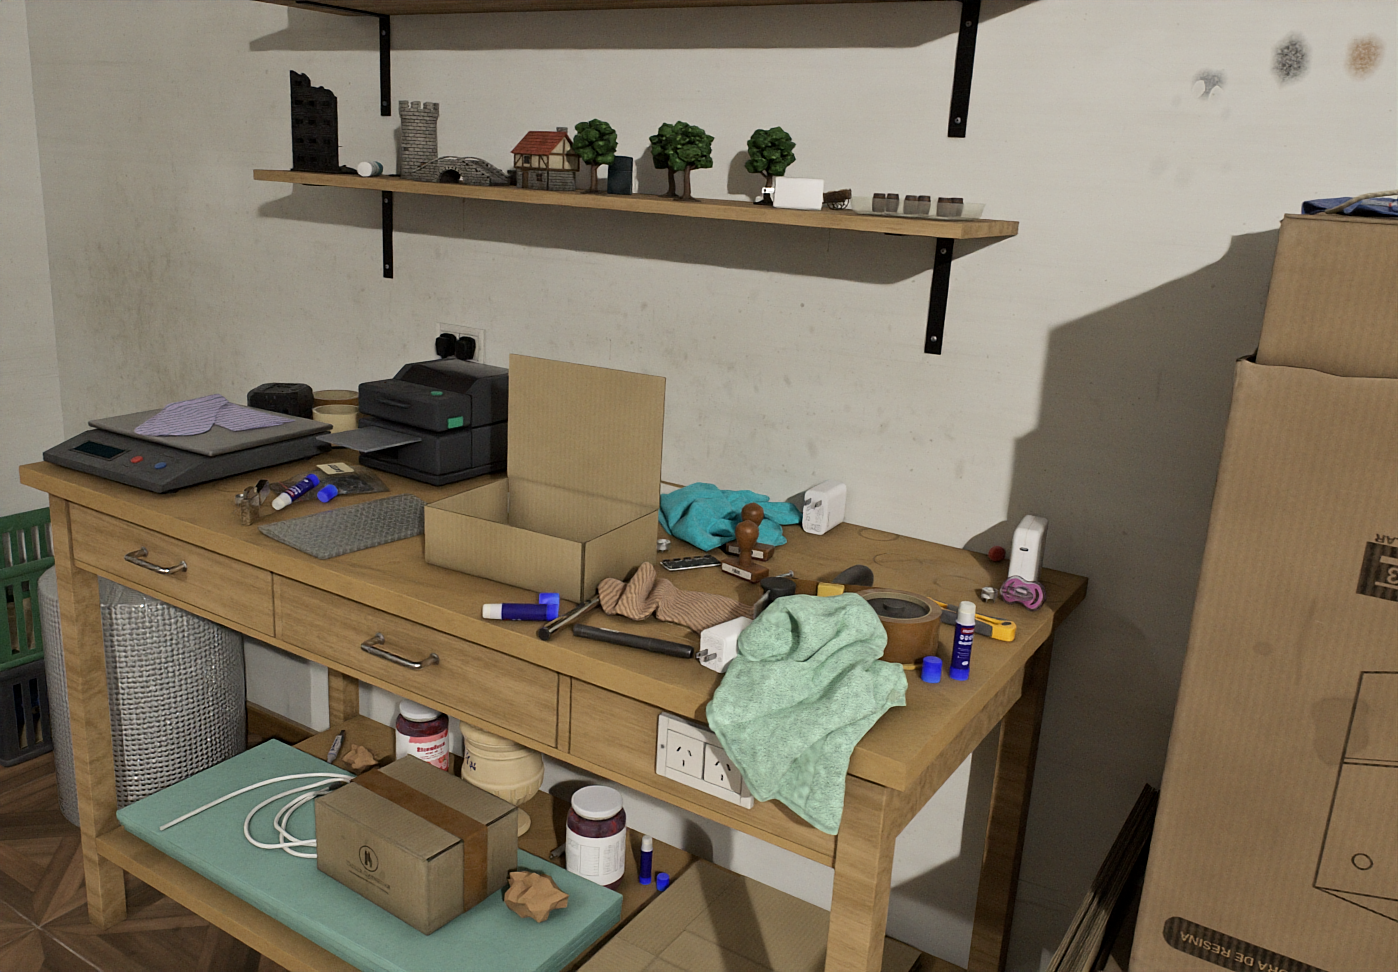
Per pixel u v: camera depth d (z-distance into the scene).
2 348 2.785
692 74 1.770
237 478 1.816
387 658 1.419
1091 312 1.517
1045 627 1.414
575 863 1.871
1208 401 1.461
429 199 2.114
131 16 2.480
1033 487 1.605
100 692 1.935
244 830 1.931
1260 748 1.078
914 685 1.215
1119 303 1.496
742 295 1.797
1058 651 1.631
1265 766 1.078
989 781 1.728
